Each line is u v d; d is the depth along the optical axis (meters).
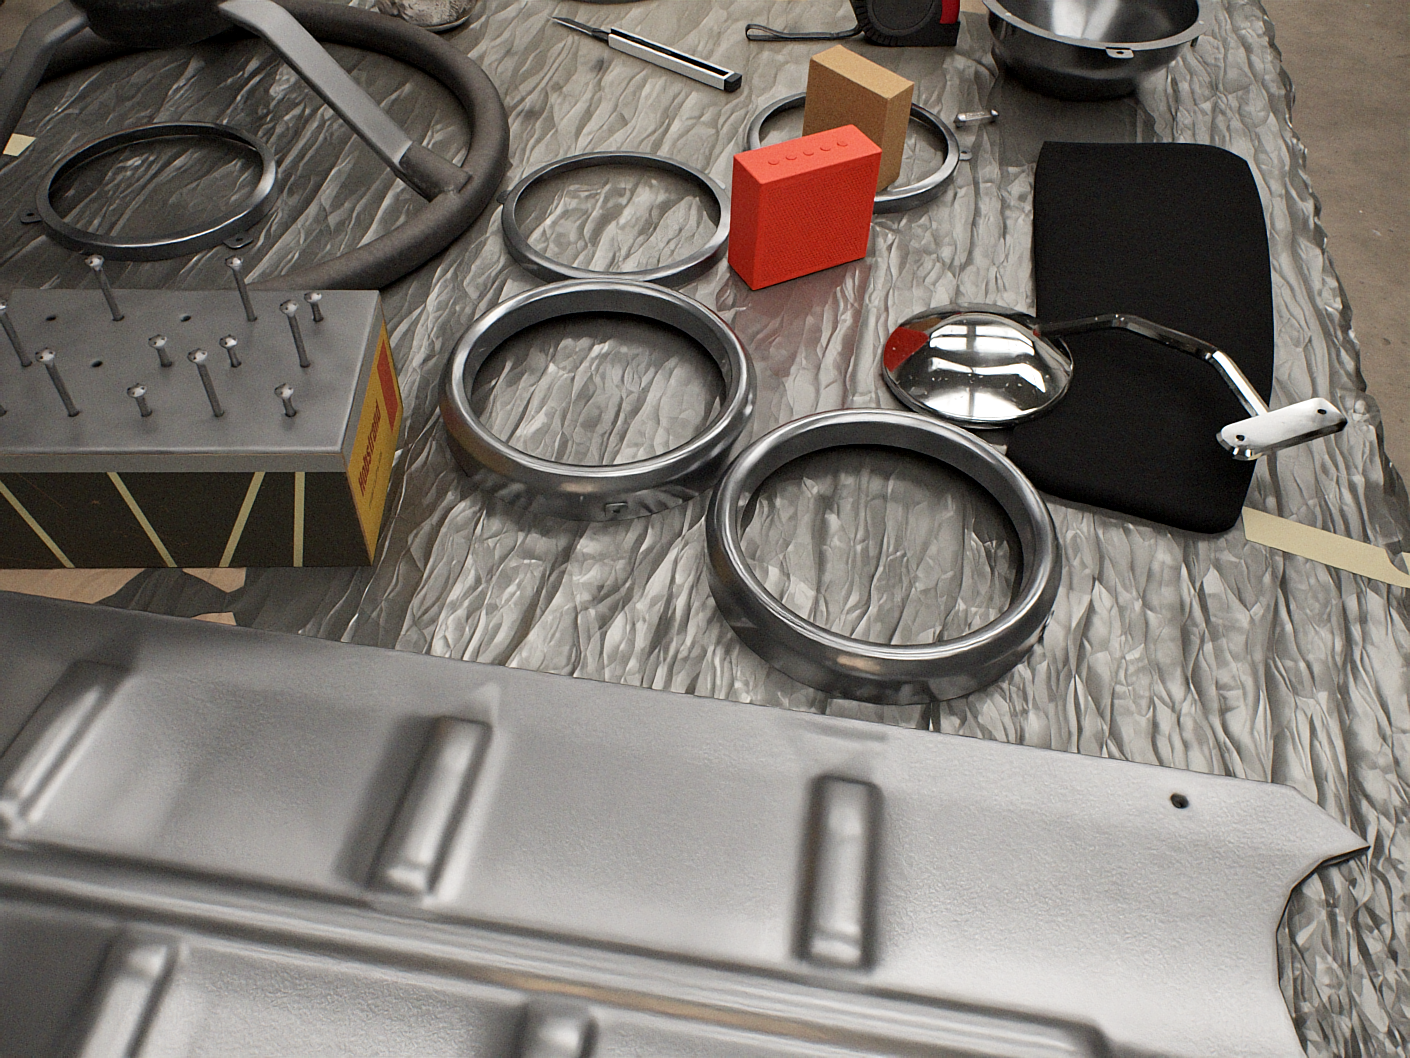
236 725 0.511
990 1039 0.418
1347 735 0.535
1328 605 0.585
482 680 0.535
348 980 0.433
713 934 0.449
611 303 0.700
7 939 0.439
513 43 0.947
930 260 0.768
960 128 0.880
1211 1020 0.433
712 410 0.666
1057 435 0.648
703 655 0.554
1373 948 0.469
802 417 0.623
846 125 0.803
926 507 0.621
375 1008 0.427
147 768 0.492
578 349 0.698
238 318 0.582
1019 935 0.454
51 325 0.574
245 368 0.557
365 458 0.570
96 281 0.727
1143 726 0.535
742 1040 0.423
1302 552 0.608
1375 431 0.668
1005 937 0.453
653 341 0.705
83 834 0.468
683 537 0.602
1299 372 0.704
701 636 0.561
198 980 0.432
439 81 0.903
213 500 0.545
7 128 0.705
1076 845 0.486
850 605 0.577
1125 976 0.444
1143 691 0.548
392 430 0.630
